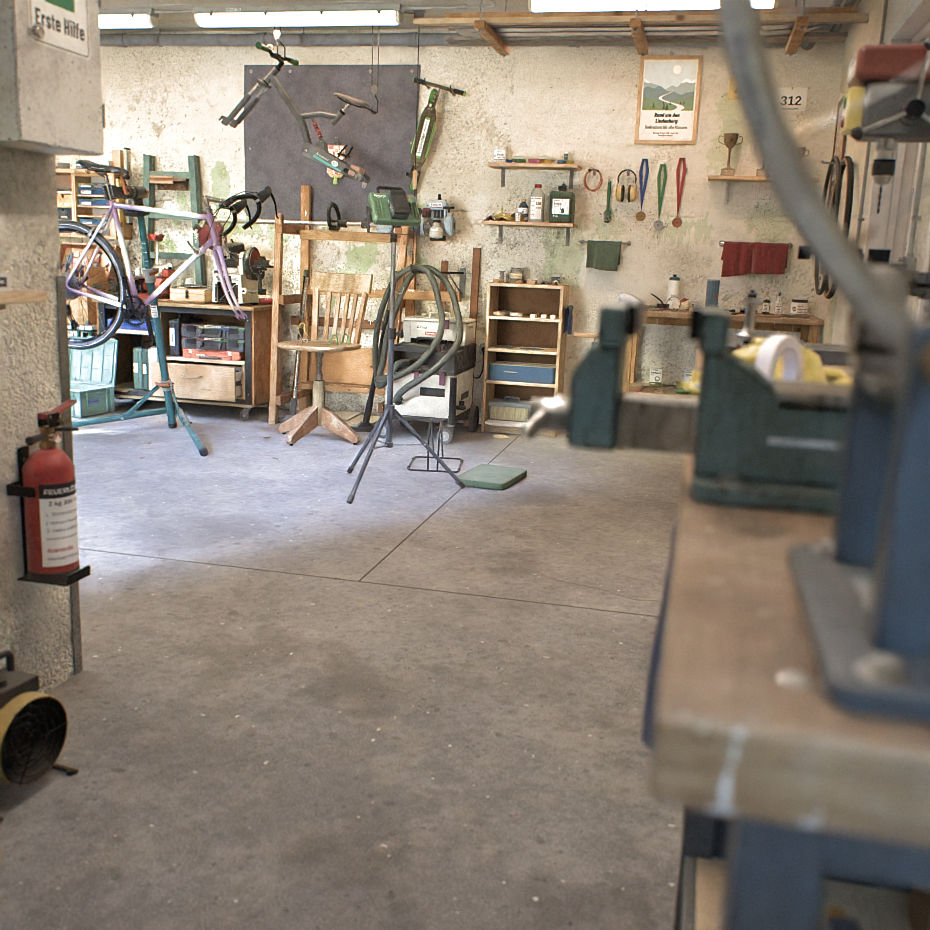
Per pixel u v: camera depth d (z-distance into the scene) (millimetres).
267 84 5883
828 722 406
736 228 5914
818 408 760
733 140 5704
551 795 2036
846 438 582
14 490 2187
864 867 439
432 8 5502
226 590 3170
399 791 2027
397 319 6018
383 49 6187
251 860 1779
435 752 2192
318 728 2280
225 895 1680
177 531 3799
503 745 2236
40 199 2224
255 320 6158
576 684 2574
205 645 2727
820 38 4542
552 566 3557
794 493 751
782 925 449
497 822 1930
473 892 1715
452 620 2990
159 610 2973
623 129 5951
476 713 2387
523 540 3870
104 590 3124
